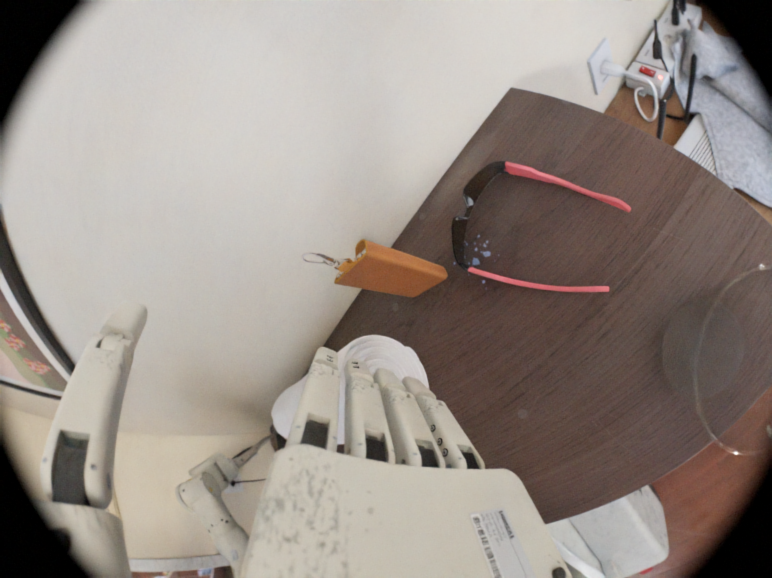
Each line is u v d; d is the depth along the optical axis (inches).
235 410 22.32
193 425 21.80
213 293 10.59
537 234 7.25
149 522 10.15
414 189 11.41
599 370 4.97
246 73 4.88
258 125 6.42
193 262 8.84
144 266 7.43
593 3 4.13
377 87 7.05
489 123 9.26
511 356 7.35
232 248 9.46
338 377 3.76
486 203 9.09
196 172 6.40
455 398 8.72
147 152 4.77
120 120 3.36
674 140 6.78
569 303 6.11
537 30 5.96
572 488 4.33
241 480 24.30
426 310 10.80
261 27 3.89
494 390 7.54
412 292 10.88
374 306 13.94
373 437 2.87
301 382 10.97
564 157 6.49
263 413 25.89
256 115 6.13
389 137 8.86
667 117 6.77
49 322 4.54
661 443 2.79
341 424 7.28
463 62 7.02
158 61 2.92
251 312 12.82
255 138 6.71
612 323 4.94
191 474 13.00
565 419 5.37
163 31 2.28
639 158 4.28
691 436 2.11
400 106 7.95
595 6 4.26
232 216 8.43
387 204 11.47
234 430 27.86
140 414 15.24
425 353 10.39
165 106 4.14
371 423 2.86
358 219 11.45
